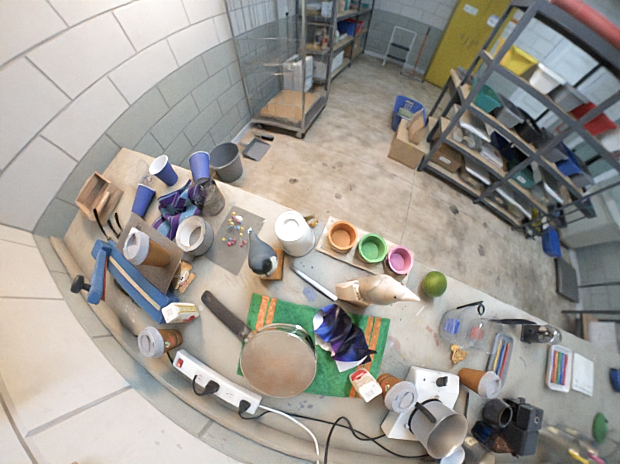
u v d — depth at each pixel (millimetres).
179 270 455
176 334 379
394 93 2253
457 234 1511
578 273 1305
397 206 1572
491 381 264
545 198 1012
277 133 1812
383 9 1883
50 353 155
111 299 407
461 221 1560
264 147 1736
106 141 565
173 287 444
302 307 445
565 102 473
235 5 716
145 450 140
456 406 338
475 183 1458
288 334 354
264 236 505
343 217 1517
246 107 1586
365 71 2481
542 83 492
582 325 910
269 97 1836
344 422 342
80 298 342
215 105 1210
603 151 455
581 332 895
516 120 757
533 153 812
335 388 375
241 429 282
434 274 422
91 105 419
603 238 990
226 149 1487
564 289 1215
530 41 1177
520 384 337
